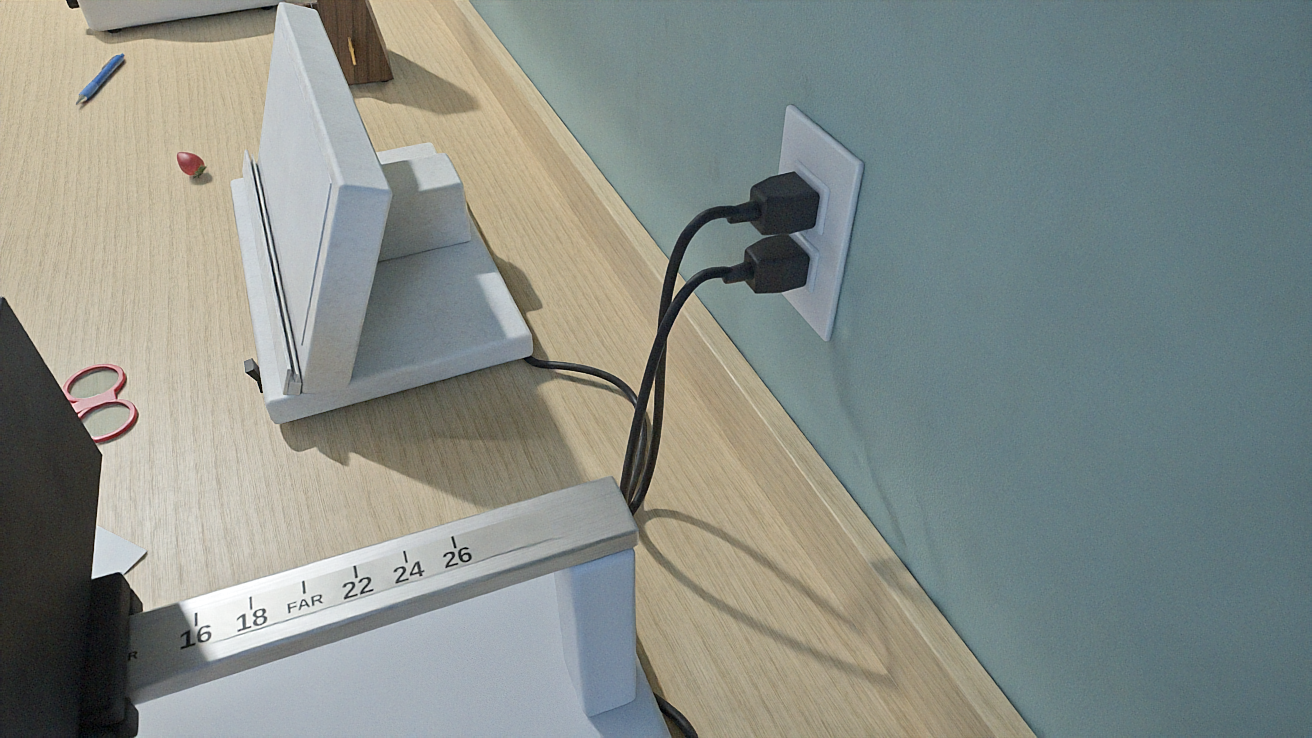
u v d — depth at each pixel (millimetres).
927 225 394
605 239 786
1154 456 311
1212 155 262
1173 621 323
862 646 517
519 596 511
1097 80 291
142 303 755
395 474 613
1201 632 313
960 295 385
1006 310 361
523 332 681
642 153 699
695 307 656
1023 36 315
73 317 740
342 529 578
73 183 901
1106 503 338
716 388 632
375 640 490
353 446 633
